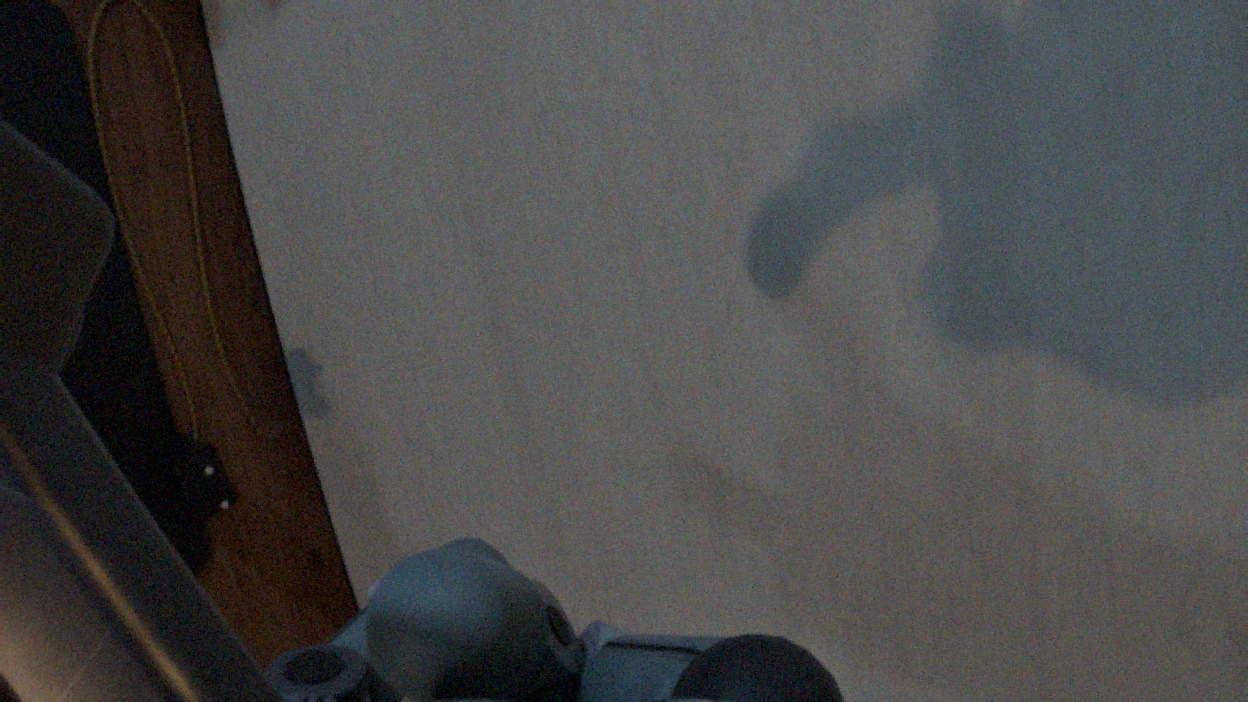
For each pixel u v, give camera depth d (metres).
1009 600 0.198
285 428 0.494
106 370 0.422
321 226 0.410
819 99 0.198
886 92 0.186
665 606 0.297
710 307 0.242
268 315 0.486
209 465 0.416
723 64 0.215
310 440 0.503
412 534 0.433
